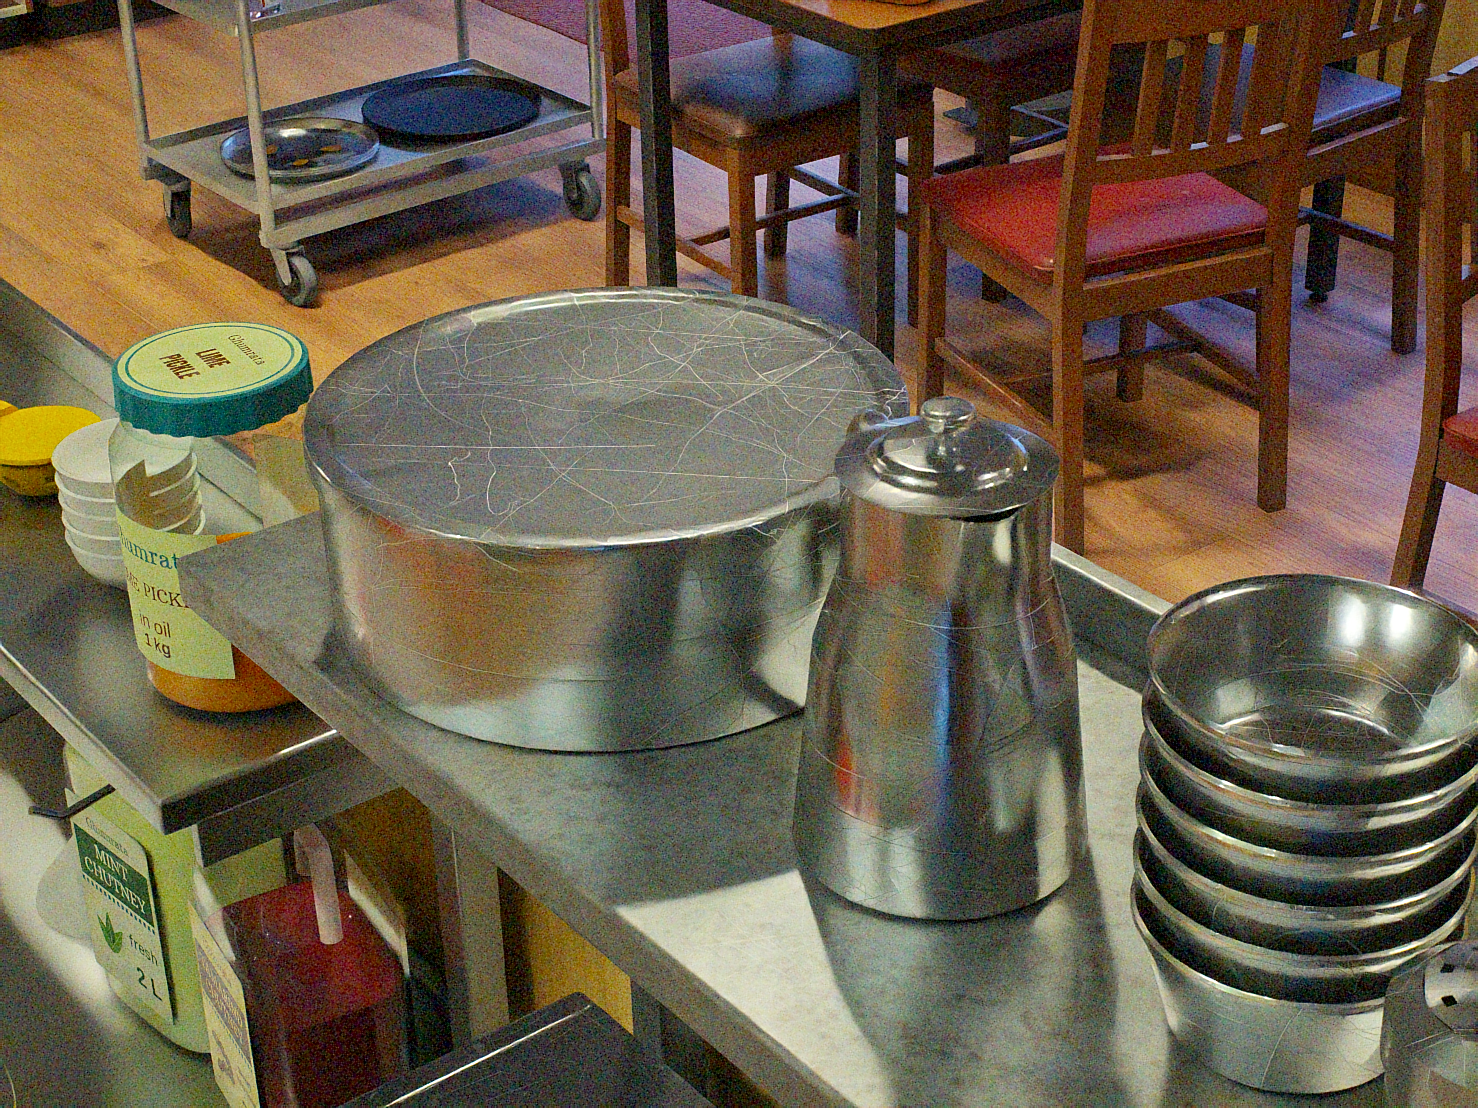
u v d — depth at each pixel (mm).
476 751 817
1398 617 664
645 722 808
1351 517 3904
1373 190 5124
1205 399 4285
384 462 829
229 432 1143
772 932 730
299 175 4727
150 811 1162
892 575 698
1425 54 4198
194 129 4970
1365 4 3992
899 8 3741
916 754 710
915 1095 667
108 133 5593
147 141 4914
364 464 828
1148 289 3692
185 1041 1484
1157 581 3742
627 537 776
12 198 5248
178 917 1436
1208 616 667
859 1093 668
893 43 3743
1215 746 615
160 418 1142
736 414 855
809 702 739
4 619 1300
